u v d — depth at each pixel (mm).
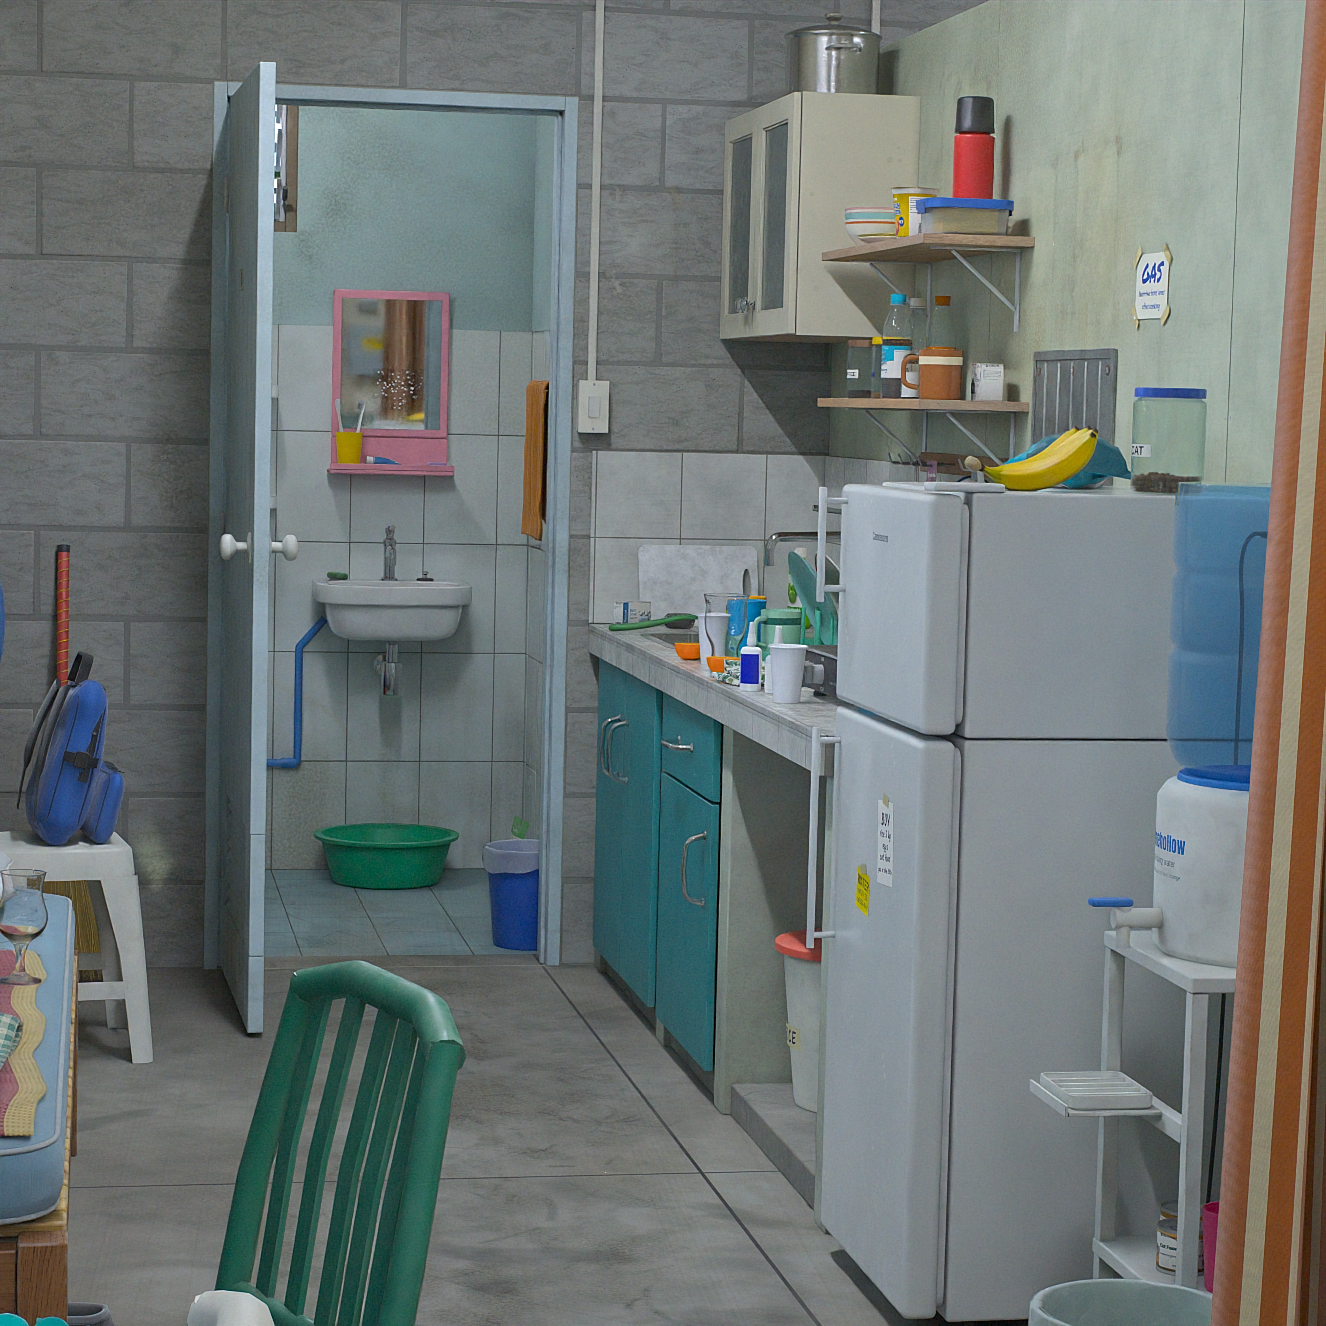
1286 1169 3238
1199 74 4688
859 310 6295
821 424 7040
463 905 7840
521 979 6857
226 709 6734
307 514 8281
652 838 6225
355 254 8242
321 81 6760
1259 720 3255
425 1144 2328
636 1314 4358
